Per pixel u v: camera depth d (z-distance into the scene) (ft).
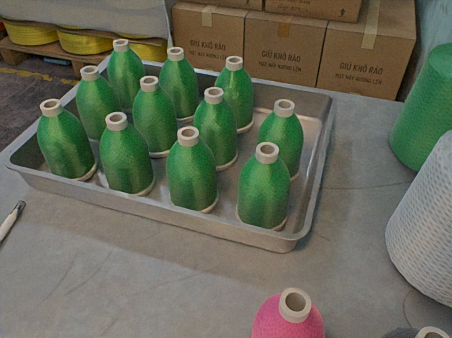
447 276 1.235
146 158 1.615
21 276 1.436
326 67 5.830
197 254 1.500
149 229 1.588
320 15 5.611
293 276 1.429
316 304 1.351
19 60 7.870
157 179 1.784
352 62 5.649
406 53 5.328
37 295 1.381
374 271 1.442
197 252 1.507
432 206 1.195
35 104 6.844
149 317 1.321
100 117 1.841
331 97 1.975
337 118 2.121
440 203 1.162
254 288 1.396
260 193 1.398
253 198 1.421
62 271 1.450
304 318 0.963
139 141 1.563
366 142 1.974
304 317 0.958
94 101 1.791
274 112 1.582
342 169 1.834
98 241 1.547
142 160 1.591
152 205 1.469
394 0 6.151
